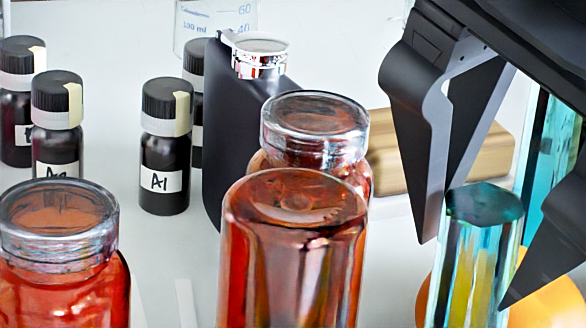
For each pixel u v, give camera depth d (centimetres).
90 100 74.6
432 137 43.8
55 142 62.7
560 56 37.3
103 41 81.4
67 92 61.7
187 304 58.5
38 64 65.2
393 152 64.8
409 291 60.8
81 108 62.7
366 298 60.0
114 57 79.5
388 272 62.0
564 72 39.3
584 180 39.7
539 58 39.6
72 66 78.1
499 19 38.4
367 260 62.7
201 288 59.8
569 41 37.9
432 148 44.2
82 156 64.1
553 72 39.3
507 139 67.2
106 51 80.2
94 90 75.7
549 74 39.5
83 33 82.2
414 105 42.5
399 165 64.9
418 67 42.4
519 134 74.9
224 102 60.3
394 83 42.7
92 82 76.5
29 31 81.9
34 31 81.9
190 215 65.0
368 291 60.5
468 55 42.7
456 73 42.7
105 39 81.6
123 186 66.8
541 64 39.5
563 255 41.6
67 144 62.9
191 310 58.1
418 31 42.4
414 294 60.6
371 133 66.3
